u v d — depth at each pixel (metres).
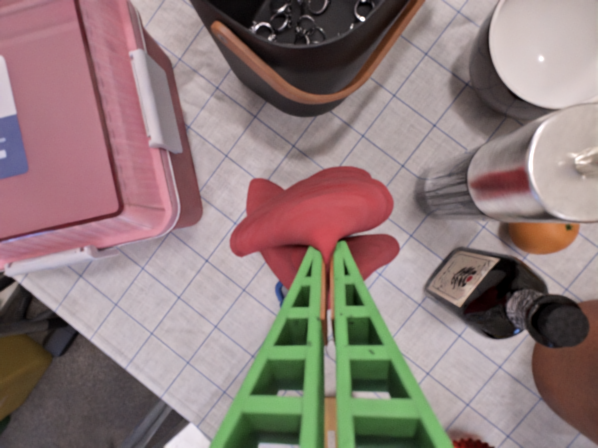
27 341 1.141
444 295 0.259
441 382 0.309
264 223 0.140
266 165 0.315
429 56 0.301
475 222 0.303
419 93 0.303
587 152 0.136
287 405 0.060
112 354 0.332
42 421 1.175
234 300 0.321
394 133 0.306
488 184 0.175
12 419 1.183
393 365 0.064
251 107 0.314
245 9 0.296
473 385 0.307
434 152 0.304
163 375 0.329
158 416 0.775
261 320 0.320
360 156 0.308
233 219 0.319
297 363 0.069
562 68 0.278
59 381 1.166
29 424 1.179
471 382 0.307
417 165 0.305
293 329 0.081
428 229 0.306
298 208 0.125
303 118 0.311
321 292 0.085
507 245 0.301
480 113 0.300
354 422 0.059
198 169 0.320
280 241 0.122
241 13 0.294
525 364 0.303
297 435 0.065
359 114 0.307
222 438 0.056
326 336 0.082
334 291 0.084
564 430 0.303
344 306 0.078
